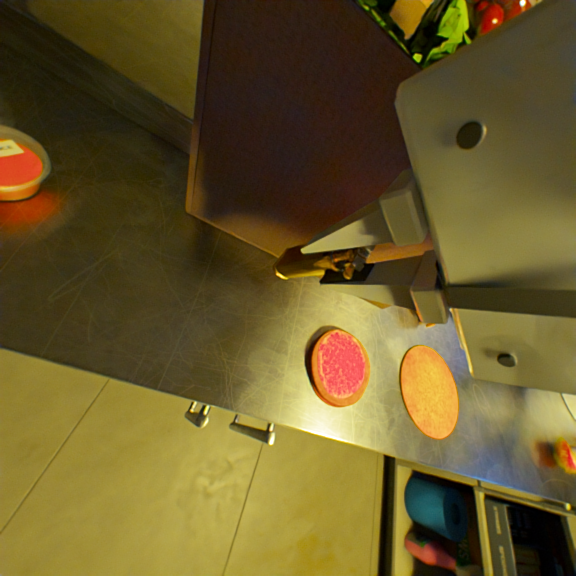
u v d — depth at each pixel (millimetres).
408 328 380
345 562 932
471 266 78
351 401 265
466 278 81
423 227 87
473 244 73
